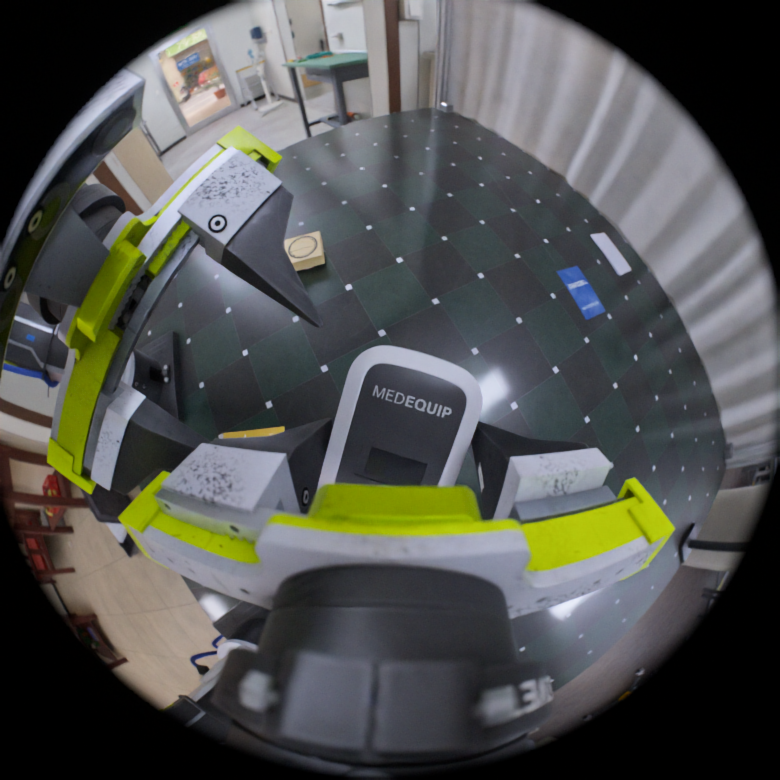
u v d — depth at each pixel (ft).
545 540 0.196
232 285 1.194
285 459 0.287
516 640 0.698
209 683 0.257
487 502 0.334
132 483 0.258
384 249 1.200
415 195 1.305
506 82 1.059
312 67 2.670
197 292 1.202
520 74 0.887
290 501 0.291
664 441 0.883
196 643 2.498
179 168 6.293
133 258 0.198
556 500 0.238
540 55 0.597
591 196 1.302
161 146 6.874
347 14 1.780
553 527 0.208
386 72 1.705
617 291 1.116
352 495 0.178
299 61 2.807
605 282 1.132
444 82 1.407
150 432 0.276
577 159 1.172
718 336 0.756
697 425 0.872
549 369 1.019
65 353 0.488
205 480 0.232
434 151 1.447
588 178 1.210
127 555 2.979
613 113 0.607
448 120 1.623
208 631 2.645
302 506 0.326
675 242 0.859
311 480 0.369
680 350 1.007
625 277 1.143
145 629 2.378
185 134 7.287
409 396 0.403
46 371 0.394
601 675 1.620
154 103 4.235
